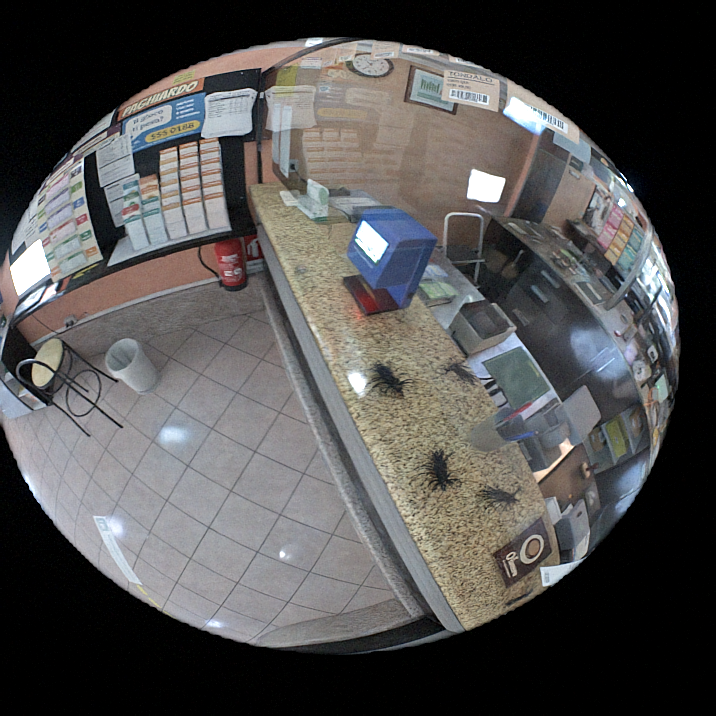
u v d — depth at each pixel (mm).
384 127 1085
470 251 1870
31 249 623
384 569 784
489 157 1380
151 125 616
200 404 1587
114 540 853
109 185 786
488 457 476
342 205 1270
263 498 1289
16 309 708
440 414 532
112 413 1435
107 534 861
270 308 1566
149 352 1767
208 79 491
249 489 1311
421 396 555
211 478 1316
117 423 1345
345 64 613
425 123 1083
